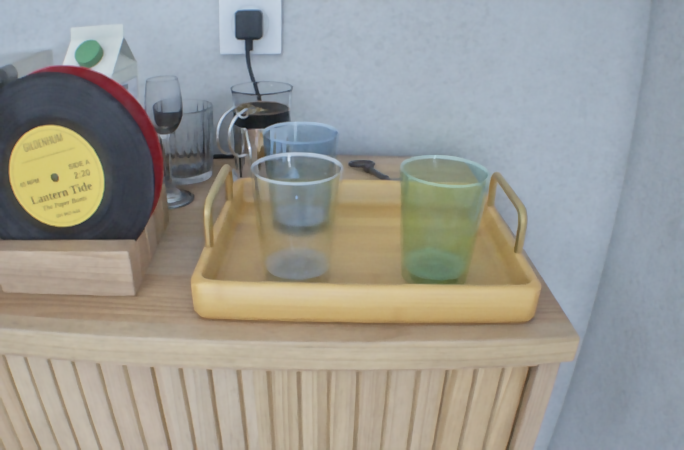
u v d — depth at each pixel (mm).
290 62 758
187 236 558
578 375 999
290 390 451
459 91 784
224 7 711
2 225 443
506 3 731
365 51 755
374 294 420
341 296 421
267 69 760
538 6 733
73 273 441
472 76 775
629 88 787
